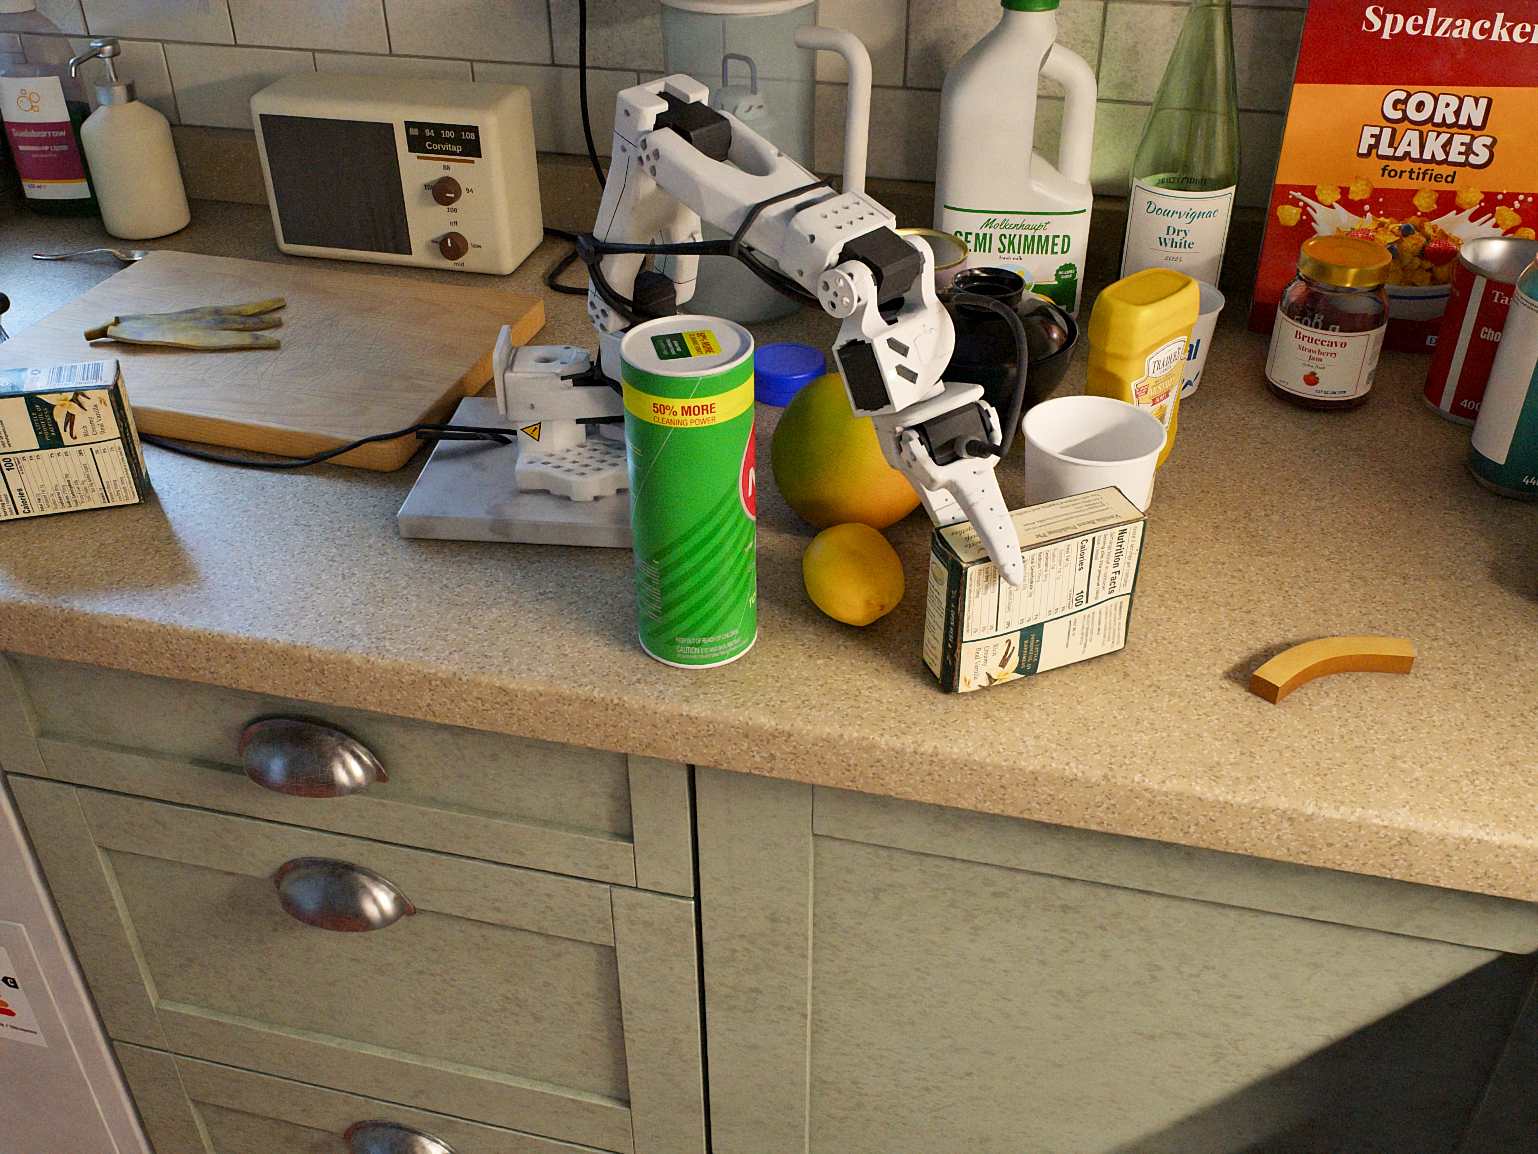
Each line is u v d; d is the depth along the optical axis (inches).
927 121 48.13
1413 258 42.45
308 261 50.49
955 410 28.79
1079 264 44.44
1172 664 31.77
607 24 48.96
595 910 37.40
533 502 36.14
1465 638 32.43
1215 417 40.81
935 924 35.11
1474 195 41.01
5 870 42.93
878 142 48.91
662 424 28.49
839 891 35.29
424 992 41.67
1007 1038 36.71
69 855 41.72
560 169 51.33
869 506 34.32
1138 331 33.27
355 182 48.36
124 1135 49.93
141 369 41.90
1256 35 44.27
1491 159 40.38
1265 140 45.87
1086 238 44.20
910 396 28.67
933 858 33.93
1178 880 32.07
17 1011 46.95
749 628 31.99
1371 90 40.40
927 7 46.16
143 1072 47.32
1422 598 33.68
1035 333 37.58
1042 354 37.50
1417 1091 34.25
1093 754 29.41
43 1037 47.44
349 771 35.91
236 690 36.17
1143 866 32.10
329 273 47.42
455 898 38.52
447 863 37.82
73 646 34.36
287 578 34.75
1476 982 32.00
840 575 31.76
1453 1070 33.60
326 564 35.22
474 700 32.09
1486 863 27.86
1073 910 33.75
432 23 50.43
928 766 29.94
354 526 36.60
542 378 35.80
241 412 39.72
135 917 43.16
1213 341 44.74
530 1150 44.26
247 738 36.91
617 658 32.12
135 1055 46.86
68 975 45.23
